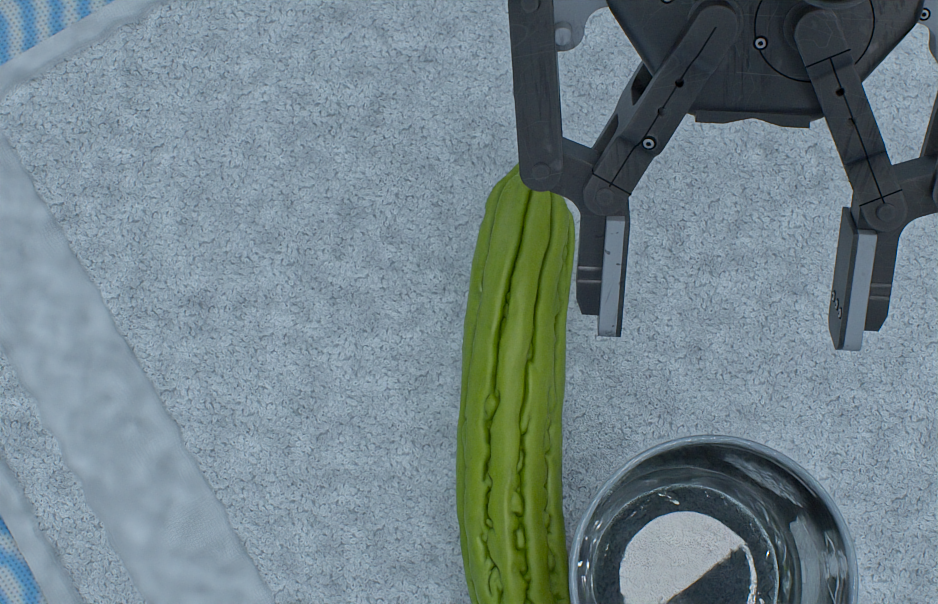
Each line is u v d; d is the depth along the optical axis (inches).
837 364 24.03
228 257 24.48
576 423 24.00
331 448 24.04
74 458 24.11
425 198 24.54
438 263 24.39
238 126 24.77
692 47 18.40
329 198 24.58
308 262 24.44
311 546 23.84
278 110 24.79
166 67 24.93
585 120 24.65
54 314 24.42
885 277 19.82
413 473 23.95
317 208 24.56
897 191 19.20
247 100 24.82
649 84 18.85
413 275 24.38
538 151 19.25
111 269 24.50
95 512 23.99
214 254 24.50
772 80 18.83
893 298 24.15
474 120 24.69
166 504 23.98
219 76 24.89
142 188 24.67
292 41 24.94
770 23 18.59
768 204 24.40
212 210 24.59
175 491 24.00
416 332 24.25
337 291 24.37
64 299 24.45
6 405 24.24
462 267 24.38
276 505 23.94
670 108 18.77
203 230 24.55
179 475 24.03
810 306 24.16
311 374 24.20
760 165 24.49
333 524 23.88
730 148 24.54
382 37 24.91
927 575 23.56
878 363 24.02
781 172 24.46
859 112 18.68
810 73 18.46
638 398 24.03
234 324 24.34
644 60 18.95
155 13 25.06
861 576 23.58
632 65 24.76
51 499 24.03
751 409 23.97
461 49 24.86
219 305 24.38
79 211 24.64
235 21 25.01
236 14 25.02
